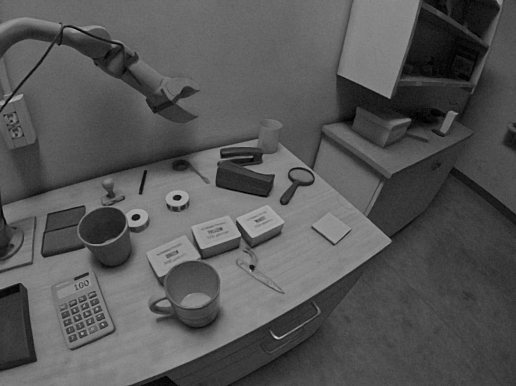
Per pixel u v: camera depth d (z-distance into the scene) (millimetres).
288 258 564
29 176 588
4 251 431
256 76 813
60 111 551
